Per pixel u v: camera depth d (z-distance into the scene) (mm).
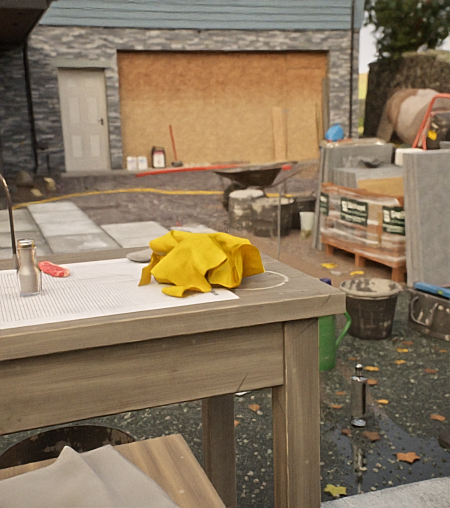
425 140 7506
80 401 1173
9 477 982
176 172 14186
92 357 1166
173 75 15032
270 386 1291
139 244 6383
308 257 5757
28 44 13777
